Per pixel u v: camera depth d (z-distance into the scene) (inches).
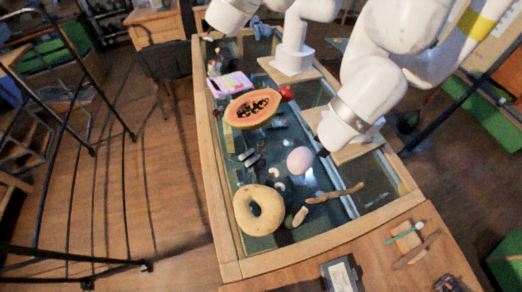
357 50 9.66
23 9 22.55
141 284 36.99
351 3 147.02
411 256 11.51
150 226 46.22
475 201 49.55
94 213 46.70
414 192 16.01
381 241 13.33
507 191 50.99
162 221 47.37
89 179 53.45
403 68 11.22
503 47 27.25
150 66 49.12
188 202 51.22
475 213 46.83
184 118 70.91
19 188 44.24
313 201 15.13
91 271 37.00
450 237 12.92
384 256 12.57
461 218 46.28
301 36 22.33
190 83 84.98
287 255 13.06
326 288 11.10
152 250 42.40
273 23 139.44
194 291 37.34
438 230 13.44
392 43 6.84
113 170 56.13
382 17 6.66
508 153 63.67
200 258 42.27
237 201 14.17
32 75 68.18
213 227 14.27
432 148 64.64
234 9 10.16
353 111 9.31
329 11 17.52
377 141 19.17
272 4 10.24
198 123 20.90
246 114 18.63
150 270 39.31
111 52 113.90
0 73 30.69
